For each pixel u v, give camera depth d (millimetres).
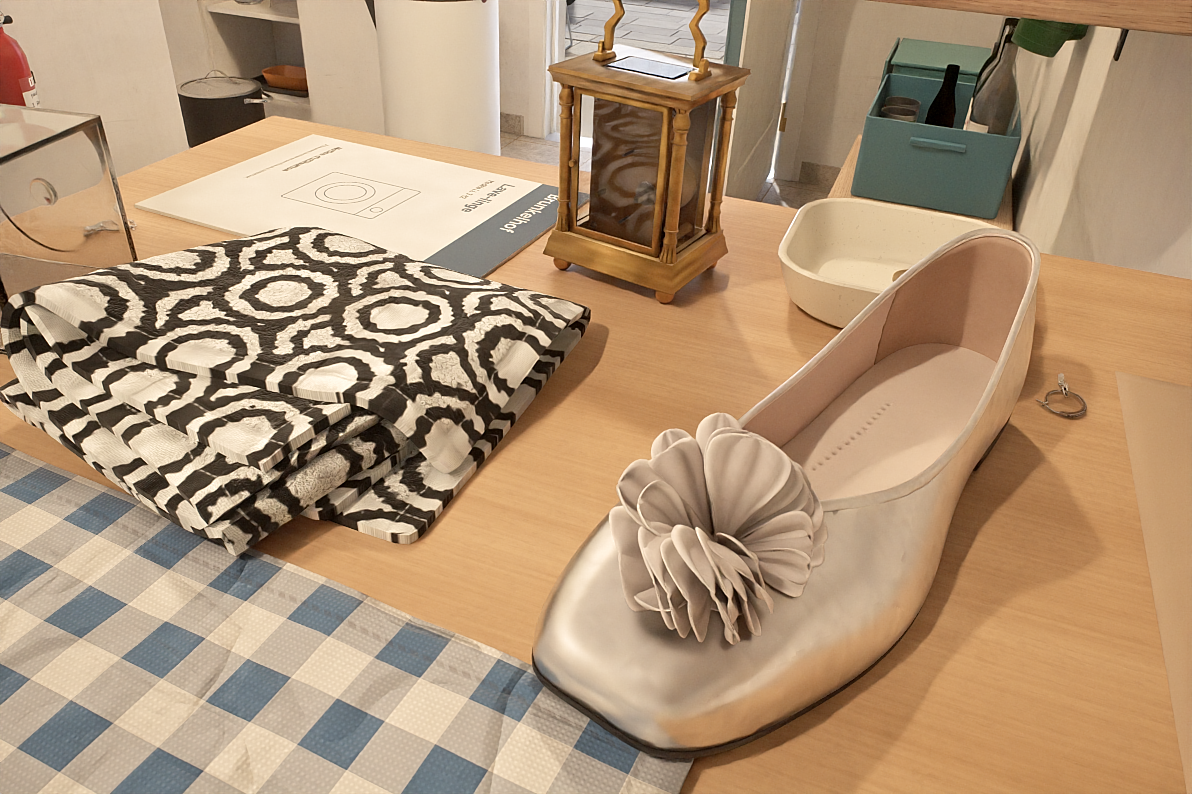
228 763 212
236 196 509
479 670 237
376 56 3024
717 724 212
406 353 318
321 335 329
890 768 224
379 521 286
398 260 389
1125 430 355
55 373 310
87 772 209
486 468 317
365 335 330
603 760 218
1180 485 327
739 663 214
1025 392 376
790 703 225
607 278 448
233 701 227
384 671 235
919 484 267
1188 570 289
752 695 214
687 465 228
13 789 205
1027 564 289
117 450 289
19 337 314
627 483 220
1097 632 266
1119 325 430
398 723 222
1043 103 1847
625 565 211
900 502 259
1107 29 1292
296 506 277
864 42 2894
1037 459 337
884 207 472
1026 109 2165
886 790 219
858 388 339
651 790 212
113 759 212
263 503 270
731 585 206
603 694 215
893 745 230
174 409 293
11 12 1803
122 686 229
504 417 337
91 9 1967
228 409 294
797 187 3152
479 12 2440
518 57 3349
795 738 231
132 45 2087
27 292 308
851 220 478
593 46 4818
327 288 360
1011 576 284
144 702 225
